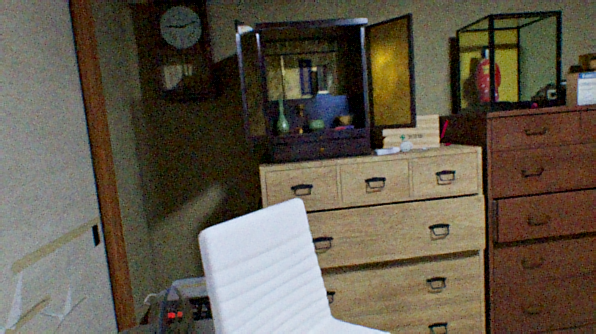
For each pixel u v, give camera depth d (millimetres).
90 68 1524
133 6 1920
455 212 1696
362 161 1673
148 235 2048
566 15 2194
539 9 2171
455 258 1778
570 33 2210
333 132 1724
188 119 2013
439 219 1691
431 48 2124
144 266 1940
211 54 1868
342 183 1673
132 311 1725
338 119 1777
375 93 1689
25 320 1047
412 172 1706
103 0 1724
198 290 1747
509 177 1766
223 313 934
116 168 1695
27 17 1189
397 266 1748
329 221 1633
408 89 1567
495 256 1804
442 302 1796
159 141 2009
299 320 1131
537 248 1825
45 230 1179
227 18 1979
